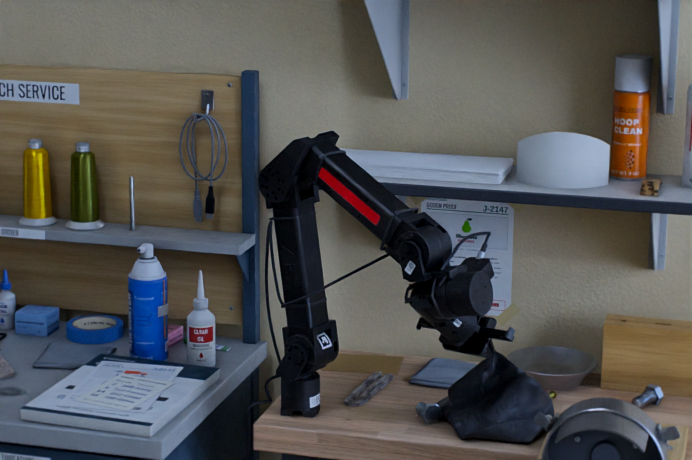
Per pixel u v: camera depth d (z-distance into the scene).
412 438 2.370
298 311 2.411
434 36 2.638
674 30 2.530
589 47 2.575
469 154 2.668
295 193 2.369
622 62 2.498
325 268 2.782
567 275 2.670
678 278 2.621
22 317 2.829
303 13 2.689
